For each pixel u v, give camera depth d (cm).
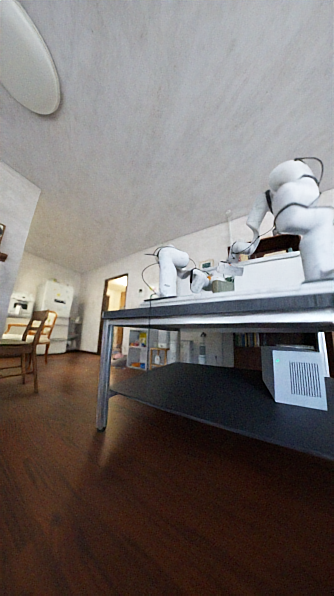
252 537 31.6
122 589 23.9
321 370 57.2
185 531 32.9
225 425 46.5
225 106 97.2
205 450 60.5
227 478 47.3
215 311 46.9
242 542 30.7
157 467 51.6
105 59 78.6
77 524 33.3
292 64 76.9
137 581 24.9
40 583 23.9
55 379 144.4
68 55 76.9
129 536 31.7
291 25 65.2
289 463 52.5
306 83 83.3
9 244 138.7
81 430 70.3
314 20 63.2
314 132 106.5
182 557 28.4
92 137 117.5
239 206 185.0
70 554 28.0
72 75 84.4
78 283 413.0
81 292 410.9
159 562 27.6
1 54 71.2
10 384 121.7
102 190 168.5
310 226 43.0
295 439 38.7
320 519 34.4
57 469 48.0
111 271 348.1
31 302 279.7
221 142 119.1
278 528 33.1
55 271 356.7
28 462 49.6
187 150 126.6
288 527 33.2
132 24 67.6
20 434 63.4
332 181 142.2
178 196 175.7
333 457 32.1
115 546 29.8
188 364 152.6
